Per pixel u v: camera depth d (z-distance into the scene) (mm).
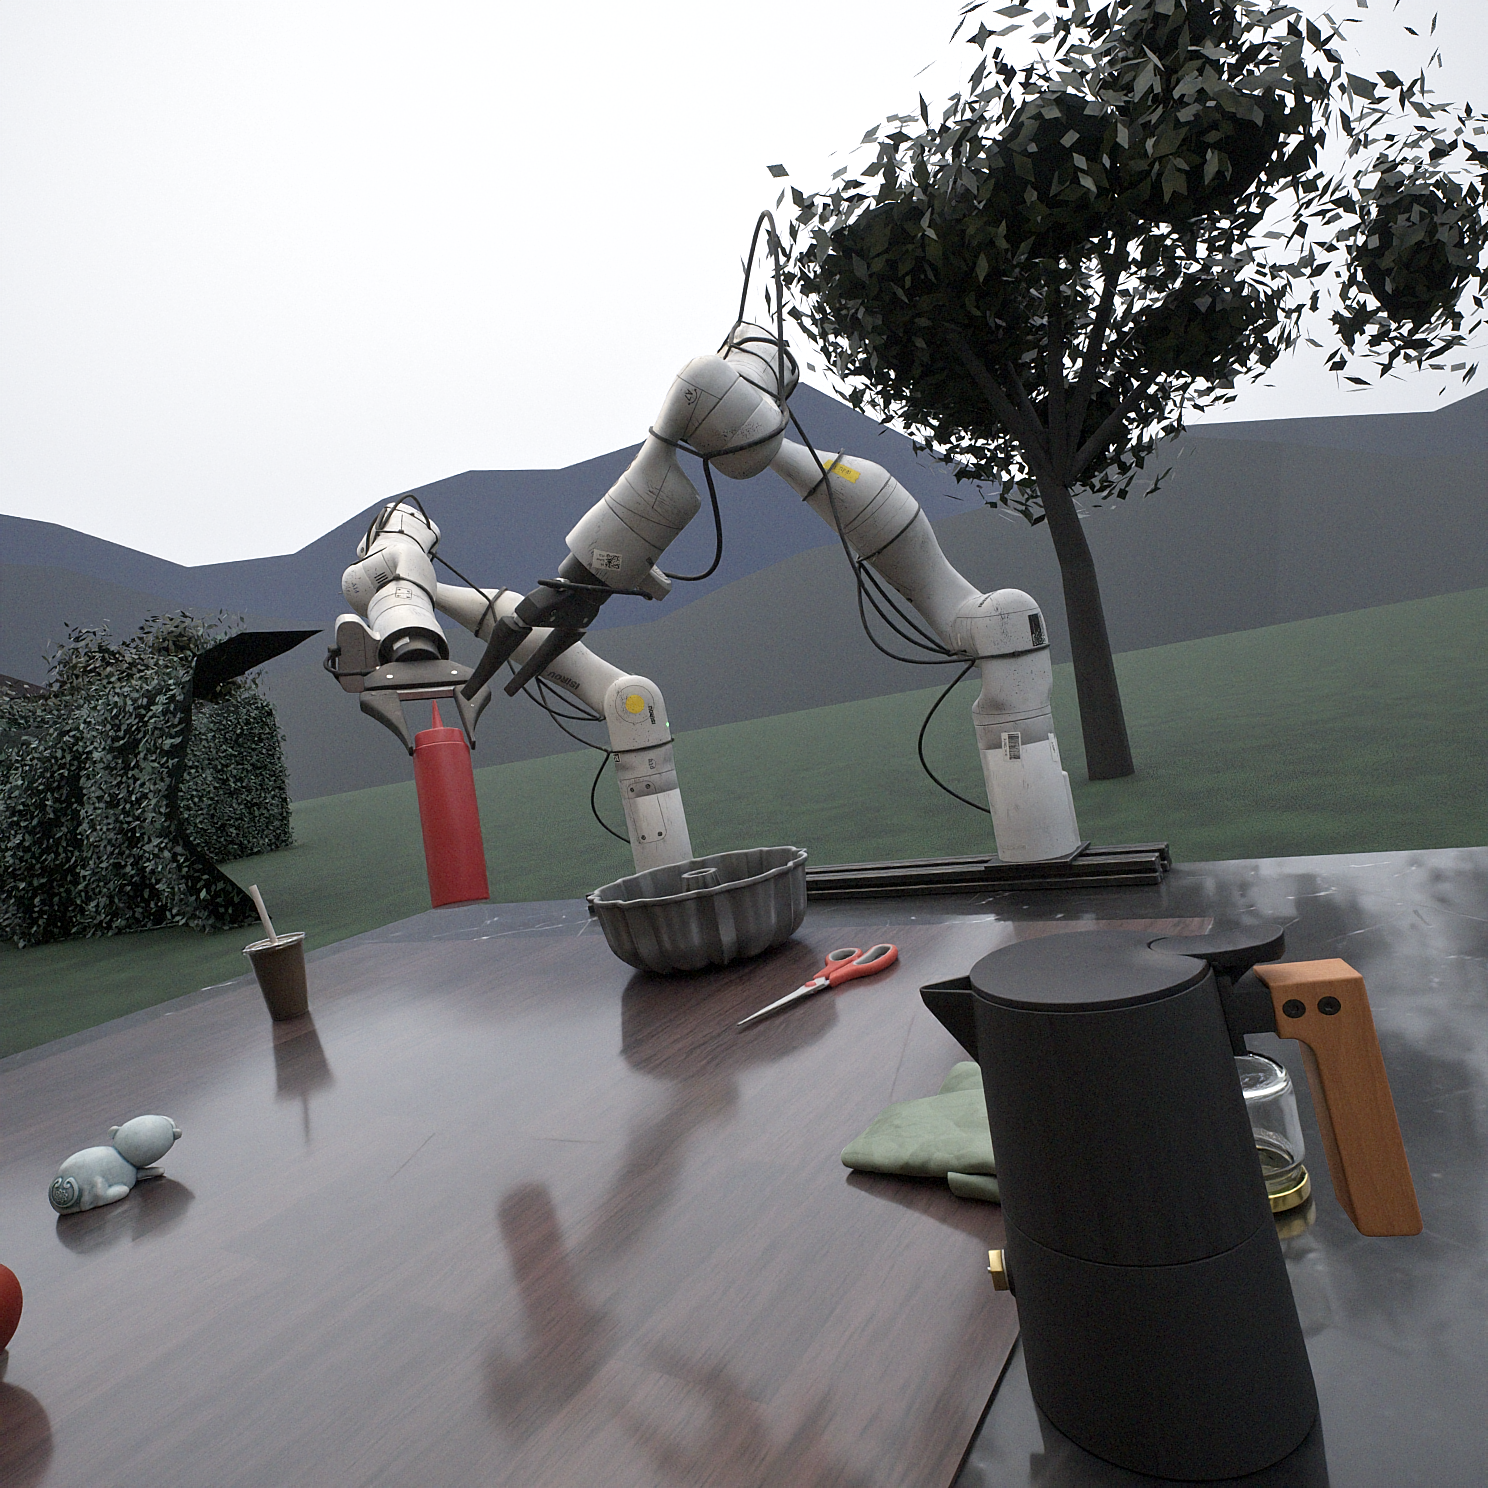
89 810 9408
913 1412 377
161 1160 808
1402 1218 344
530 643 1437
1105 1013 327
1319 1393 356
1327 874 999
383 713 938
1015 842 1155
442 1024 1049
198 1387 485
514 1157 674
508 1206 605
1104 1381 338
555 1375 438
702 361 785
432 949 1484
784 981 963
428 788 902
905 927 1082
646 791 1461
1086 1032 329
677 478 814
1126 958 362
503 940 1446
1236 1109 341
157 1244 653
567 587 811
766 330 1055
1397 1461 324
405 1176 679
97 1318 572
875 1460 358
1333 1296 402
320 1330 512
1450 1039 603
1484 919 795
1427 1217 441
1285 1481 324
